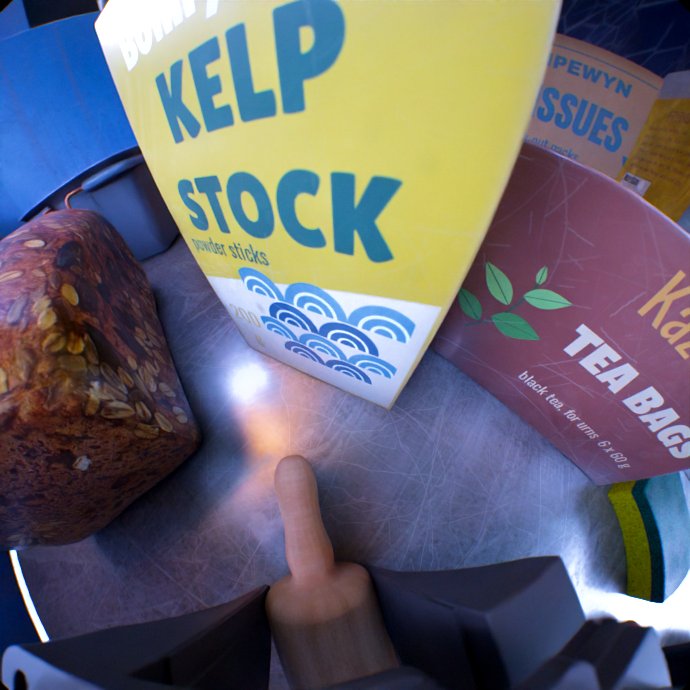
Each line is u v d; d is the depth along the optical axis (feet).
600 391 0.195
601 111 0.498
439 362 0.431
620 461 0.193
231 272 0.241
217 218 0.173
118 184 0.450
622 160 0.614
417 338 0.192
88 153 0.636
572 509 0.235
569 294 0.182
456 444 0.334
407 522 0.268
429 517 0.270
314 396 0.392
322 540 0.198
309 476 0.243
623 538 0.166
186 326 0.498
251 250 0.191
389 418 0.367
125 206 0.527
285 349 0.364
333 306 0.208
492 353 0.328
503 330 0.287
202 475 0.301
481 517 0.260
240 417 0.366
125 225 0.586
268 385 0.405
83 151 0.599
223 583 0.203
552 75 0.542
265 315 0.293
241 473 0.309
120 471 0.181
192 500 0.275
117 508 0.203
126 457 0.180
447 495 0.287
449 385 0.400
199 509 0.268
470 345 0.358
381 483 0.304
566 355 0.220
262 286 0.235
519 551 0.216
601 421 0.207
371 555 0.241
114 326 0.223
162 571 0.195
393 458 0.327
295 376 0.416
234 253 0.207
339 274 0.171
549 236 0.168
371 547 0.248
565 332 0.208
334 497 0.293
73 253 0.168
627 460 0.181
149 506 0.256
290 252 0.173
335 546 0.250
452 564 0.223
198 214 0.178
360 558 0.239
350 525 0.268
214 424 0.356
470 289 0.292
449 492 0.289
